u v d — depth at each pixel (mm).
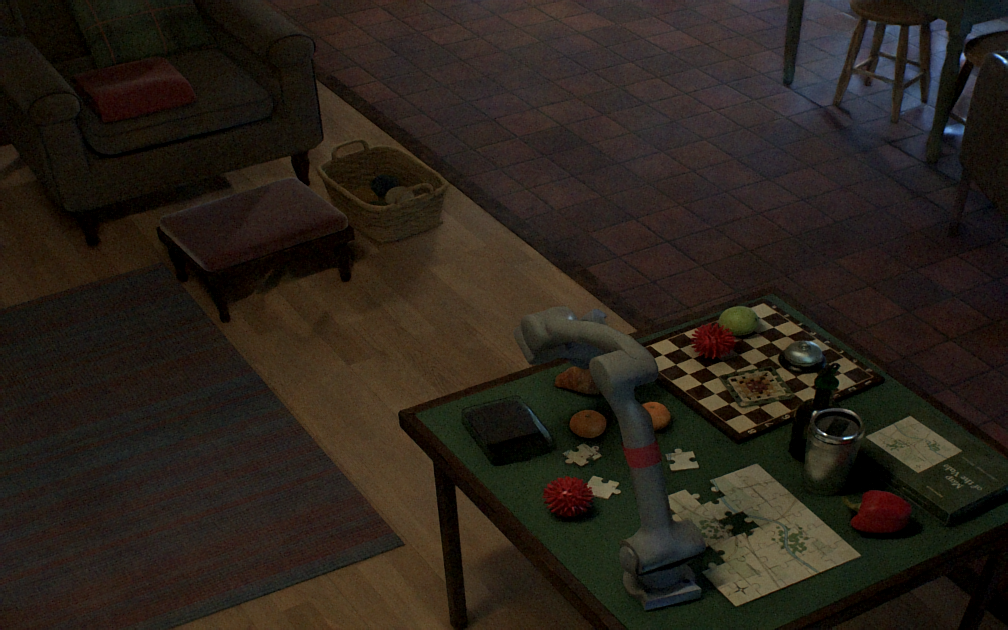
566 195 4404
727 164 4546
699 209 4328
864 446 2407
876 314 3880
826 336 2723
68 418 3568
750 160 4565
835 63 5138
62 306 3966
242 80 4185
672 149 4628
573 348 2312
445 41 5324
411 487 3356
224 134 4157
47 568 3140
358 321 3892
